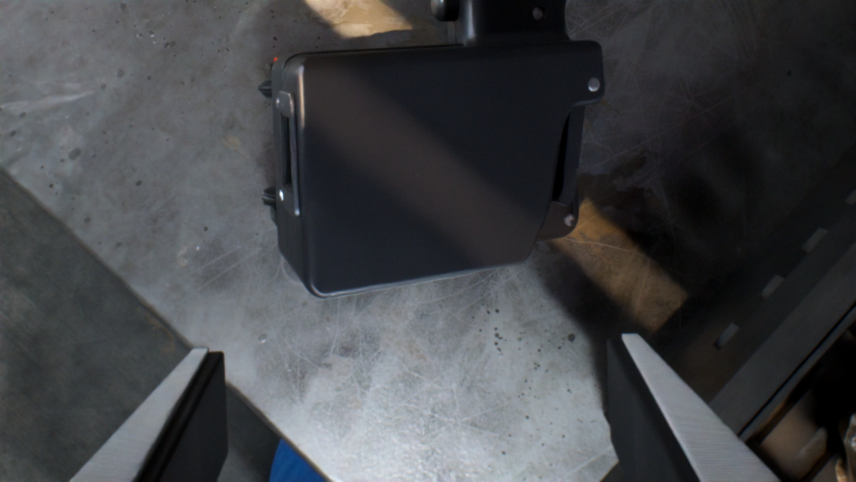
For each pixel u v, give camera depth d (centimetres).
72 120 28.9
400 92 23.8
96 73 29.2
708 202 31.5
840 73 32.5
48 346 107.9
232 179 29.4
